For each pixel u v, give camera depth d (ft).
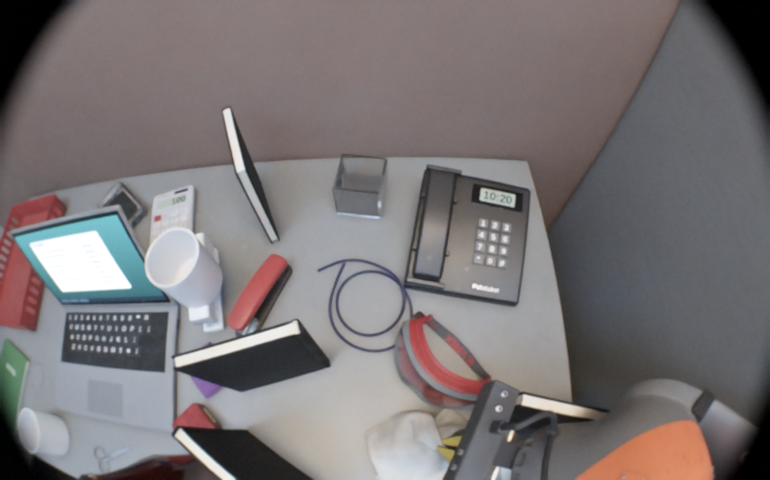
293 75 1.776
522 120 2.080
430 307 1.952
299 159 2.418
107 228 1.423
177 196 2.195
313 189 2.275
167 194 2.203
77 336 1.754
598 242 2.374
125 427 1.593
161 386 1.676
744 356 0.943
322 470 1.580
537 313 1.932
